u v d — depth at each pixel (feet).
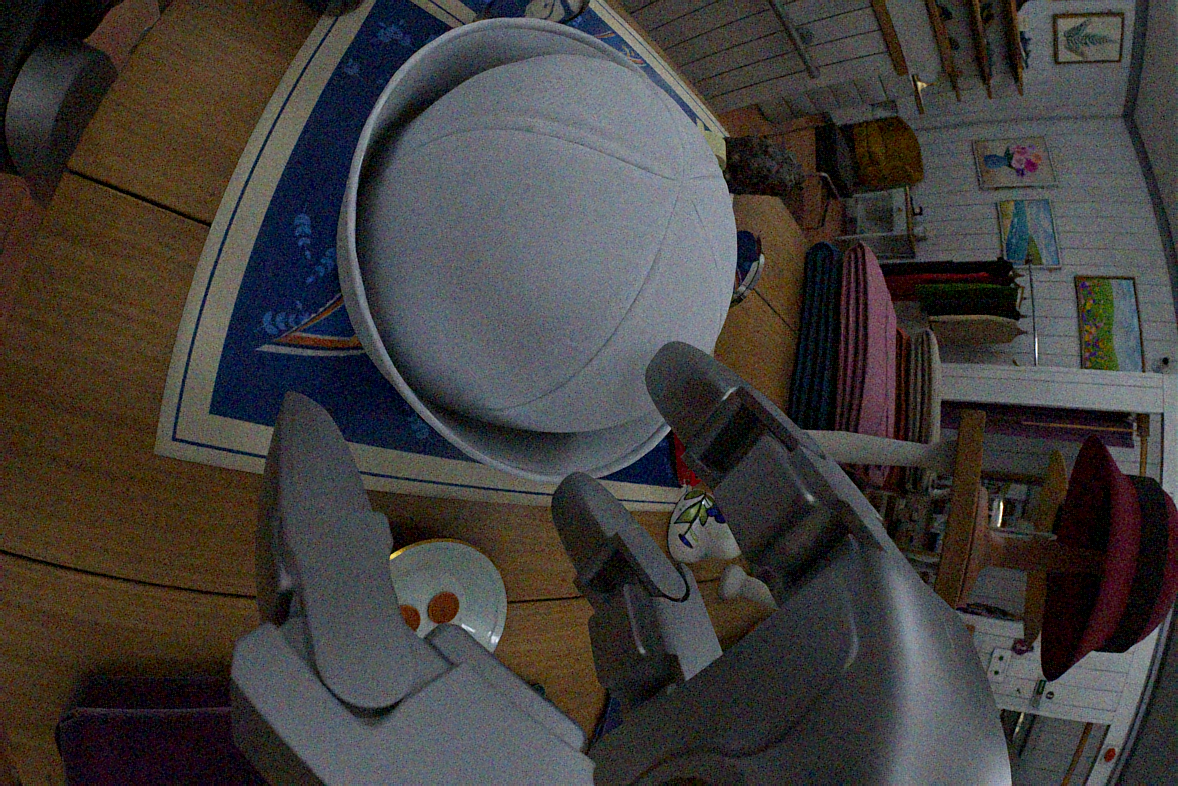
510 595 0.918
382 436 0.714
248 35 0.462
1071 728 5.008
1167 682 3.579
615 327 0.504
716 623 1.614
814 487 0.299
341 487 0.186
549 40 0.622
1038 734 5.479
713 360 0.433
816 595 0.211
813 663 0.174
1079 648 0.784
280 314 0.580
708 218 0.555
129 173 0.383
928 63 3.426
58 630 0.306
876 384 1.808
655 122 0.497
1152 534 0.730
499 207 0.438
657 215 0.488
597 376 0.539
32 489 0.305
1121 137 6.321
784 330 1.886
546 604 0.993
